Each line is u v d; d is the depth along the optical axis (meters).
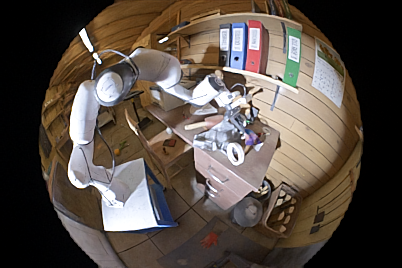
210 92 0.403
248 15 0.190
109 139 1.651
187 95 0.421
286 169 0.718
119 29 0.498
